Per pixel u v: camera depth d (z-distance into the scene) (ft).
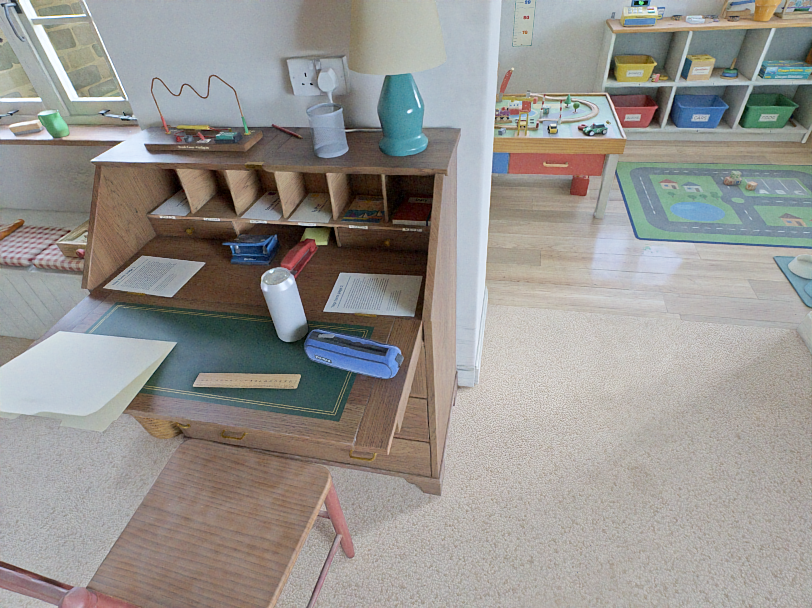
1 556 4.637
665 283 7.200
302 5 3.471
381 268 3.748
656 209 8.903
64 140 5.779
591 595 4.018
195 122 4.306
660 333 6.380
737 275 7.228
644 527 4.423
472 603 4.034
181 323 3.384
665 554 4.229
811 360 5.835
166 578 2.996
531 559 4.275
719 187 9.397
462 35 3.376
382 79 3.698
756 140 11.025
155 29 3.822
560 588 4.076
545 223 8.819
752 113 10.654
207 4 3.609
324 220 3.948
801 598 3.895
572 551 4.303
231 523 3.246
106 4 3.774
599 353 6.174
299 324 3.064
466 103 3.681
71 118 6.202
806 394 5.451
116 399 2.858
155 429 5.408
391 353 2.757
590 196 9.520
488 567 4.248
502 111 8.765
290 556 3.047
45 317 6.722
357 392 2.773
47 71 5.873
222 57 3.855
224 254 4.081
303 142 3.749
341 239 3.984
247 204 4.253
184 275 3.864
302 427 2.607
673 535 4.350
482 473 4.966
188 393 2.858
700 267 7.448
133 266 4.028
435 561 4.319
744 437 5.078
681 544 4.284
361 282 3.616
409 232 3.787
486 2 3.214
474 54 3.440
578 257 7.893
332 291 3.552
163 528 3.253
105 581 3.007
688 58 10.510
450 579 4.193
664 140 11.446
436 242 3.178
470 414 5.564
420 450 4.338
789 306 6.615
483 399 5.722
